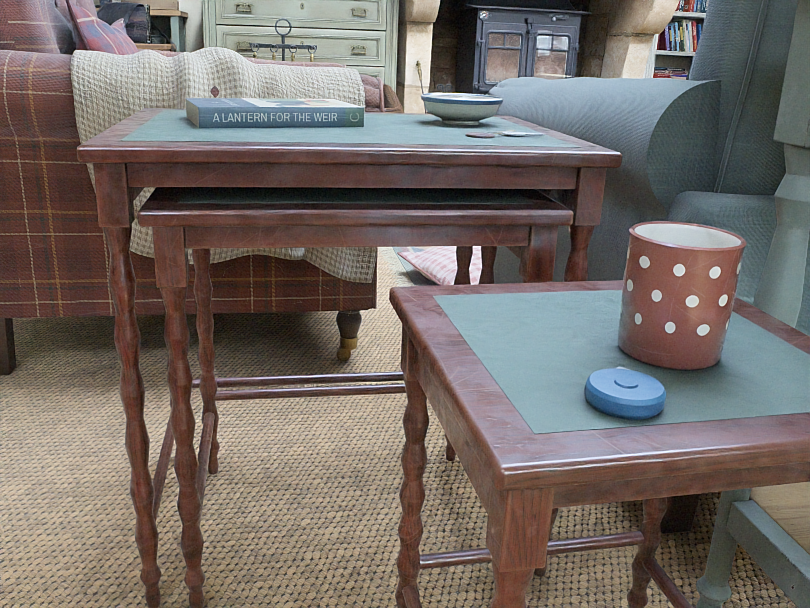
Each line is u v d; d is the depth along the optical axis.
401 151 0.748
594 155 0.783
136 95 1.277
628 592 0.891
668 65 5.481
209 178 0.742
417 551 0.788
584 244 0.833
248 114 0.862
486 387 0.512
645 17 4.450
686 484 0.469
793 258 0.748
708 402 0.501
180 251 0.743
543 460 0.424
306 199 0.787
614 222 1.099
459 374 0.530
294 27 4.343
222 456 1.240
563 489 0.450
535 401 0.494
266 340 1.722
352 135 0.832
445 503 1.138
